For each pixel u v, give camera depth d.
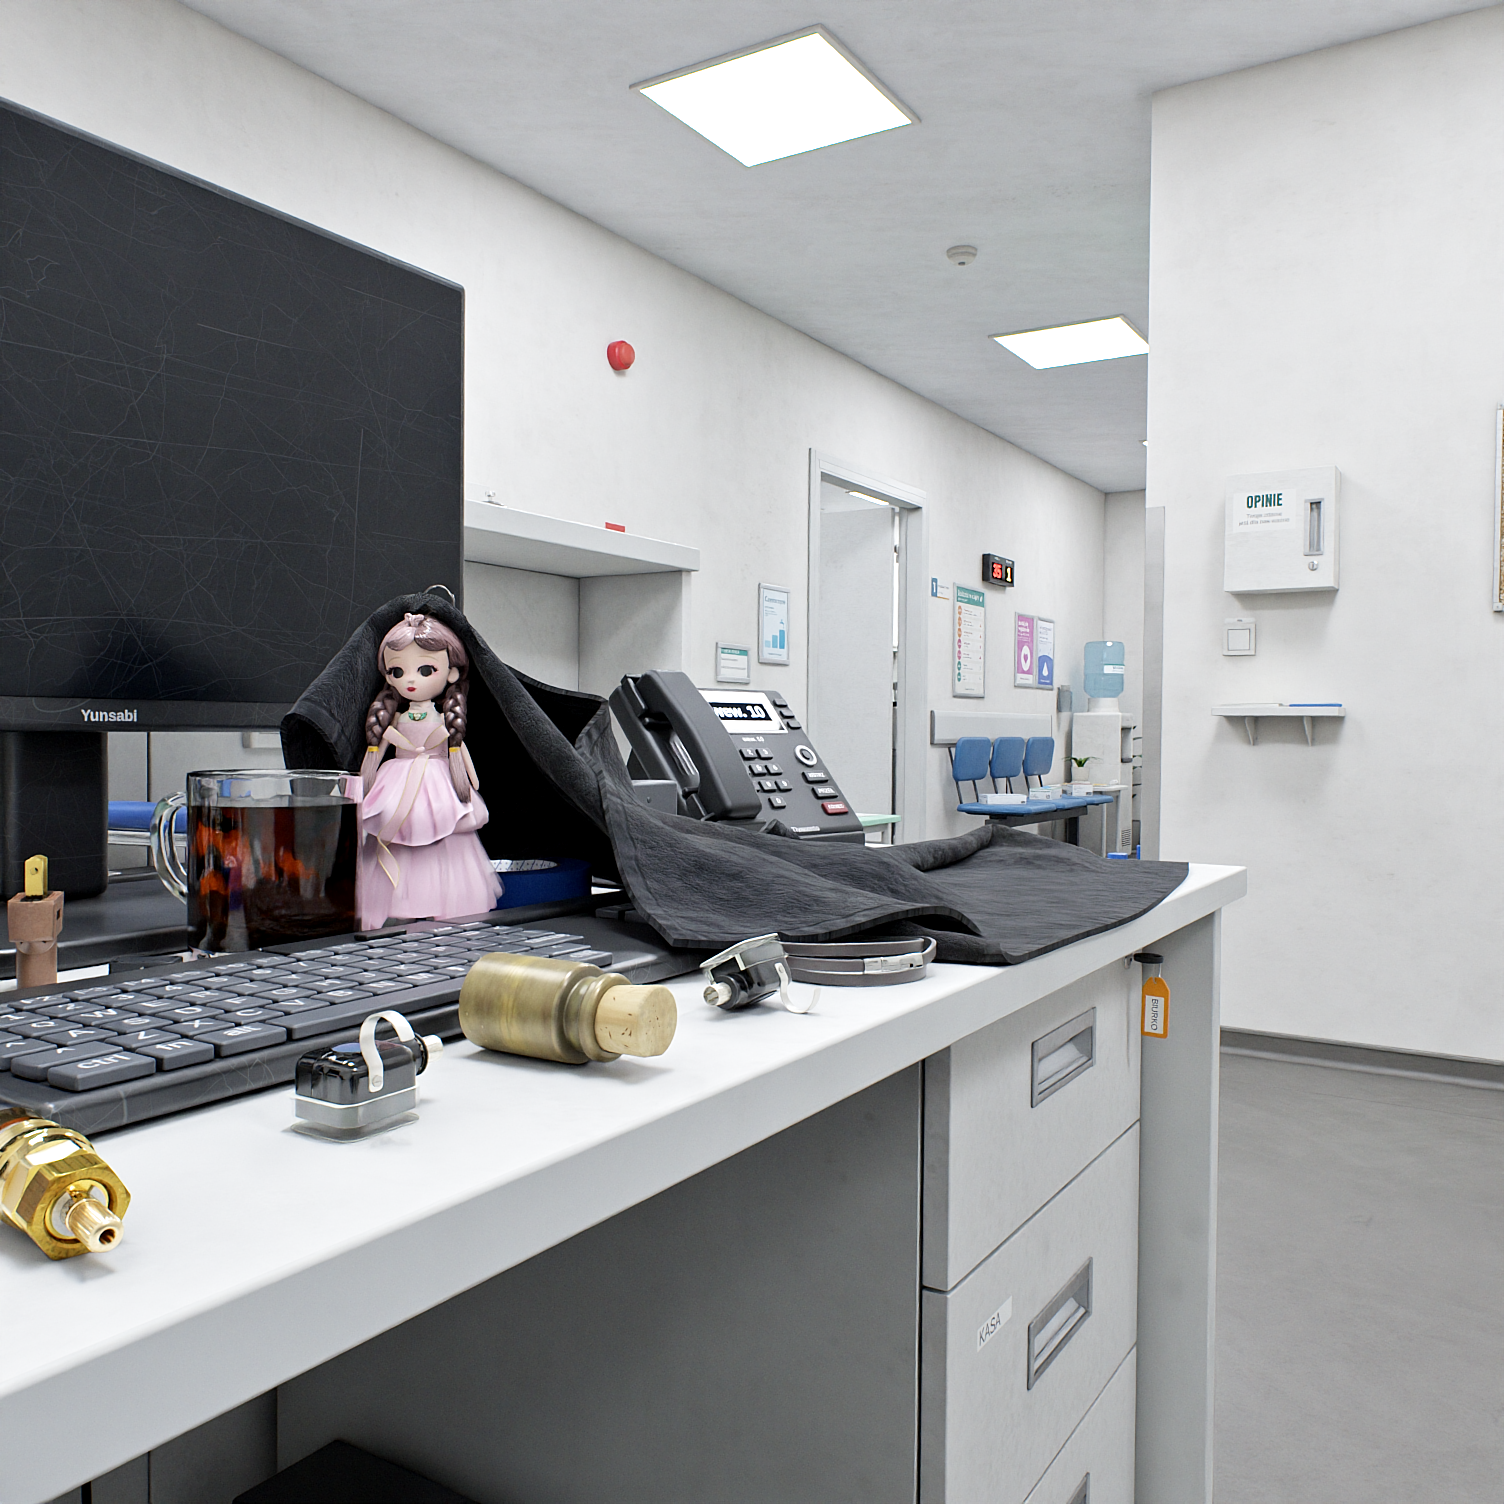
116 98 2.987
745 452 5.300
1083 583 9.053
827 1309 0.818
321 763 0.692
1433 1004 3.181
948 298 5.209
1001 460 7.699
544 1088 0.409
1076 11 3.124
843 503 9.959
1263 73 3.363
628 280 4.622
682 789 1.075
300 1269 0.275
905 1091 0.787
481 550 1.248
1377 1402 1.647
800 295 5.188
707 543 5.078
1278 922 3.371
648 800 0.938
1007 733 7.804
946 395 6.720
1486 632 3.109
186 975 0.490
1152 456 3.529
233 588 0.762
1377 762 3.240
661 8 3.126
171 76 3.103
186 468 0.734
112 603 0.699
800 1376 0.830
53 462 0.670
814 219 4.413
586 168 4.025
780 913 0.628
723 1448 0.863
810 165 3.990
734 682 5.261
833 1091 0.477
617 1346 0.910
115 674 0.701
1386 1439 1.560
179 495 0.731
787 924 0.618
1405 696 3.205
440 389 0.898
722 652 5.170
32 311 0.659
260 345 0.774
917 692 6.771
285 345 0.789
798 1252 0.829
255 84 3.301
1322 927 3.314
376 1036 0.434
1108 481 8.996
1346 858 3.282
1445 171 3.143
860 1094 0.804
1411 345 3.187
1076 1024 0.966
